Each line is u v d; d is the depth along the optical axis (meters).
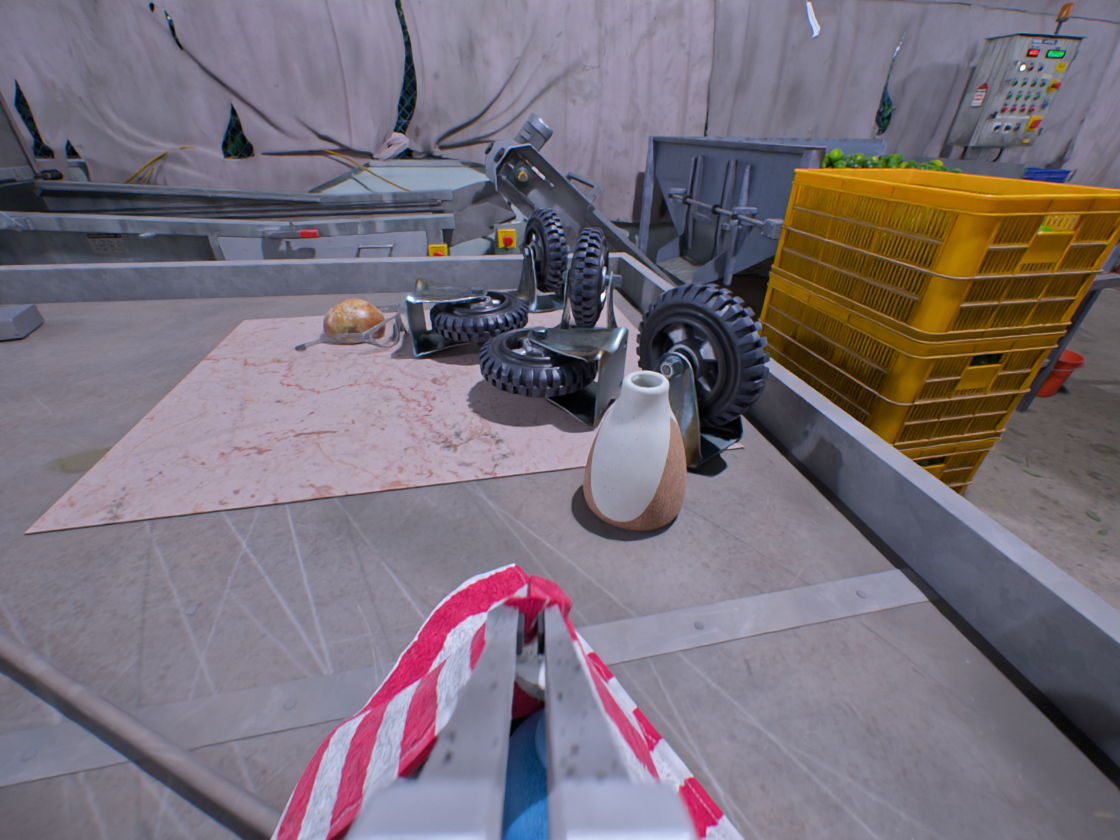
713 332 0.469
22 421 0.588
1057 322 1.080
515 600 0.152
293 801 0.227
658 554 0.420
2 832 0.251
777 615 0.368
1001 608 0.341
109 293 0.968
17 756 0.280
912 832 0.256
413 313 0.744
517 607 0.152
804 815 0.262
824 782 0.275
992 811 0.264
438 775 0.067
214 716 0.300
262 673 0.325
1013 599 0.332
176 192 2.242
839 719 0.305
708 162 2.351
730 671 0.330
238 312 0.931
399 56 2.680
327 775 0.220
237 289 1.000
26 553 0.411
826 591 0.388
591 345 0.584
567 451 0.546
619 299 1.034
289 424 0.586
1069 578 0.317
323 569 0.401
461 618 0.330
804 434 0.529
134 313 0.918
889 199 1.063
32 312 0.839
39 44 2.365
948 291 0.970
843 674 0.330
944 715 0.308
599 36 2.836
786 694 0.318
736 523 0.454
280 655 0.336
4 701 0.307
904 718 0.306
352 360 0.745
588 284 0.707
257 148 2.781
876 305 1.131
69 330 0.841
